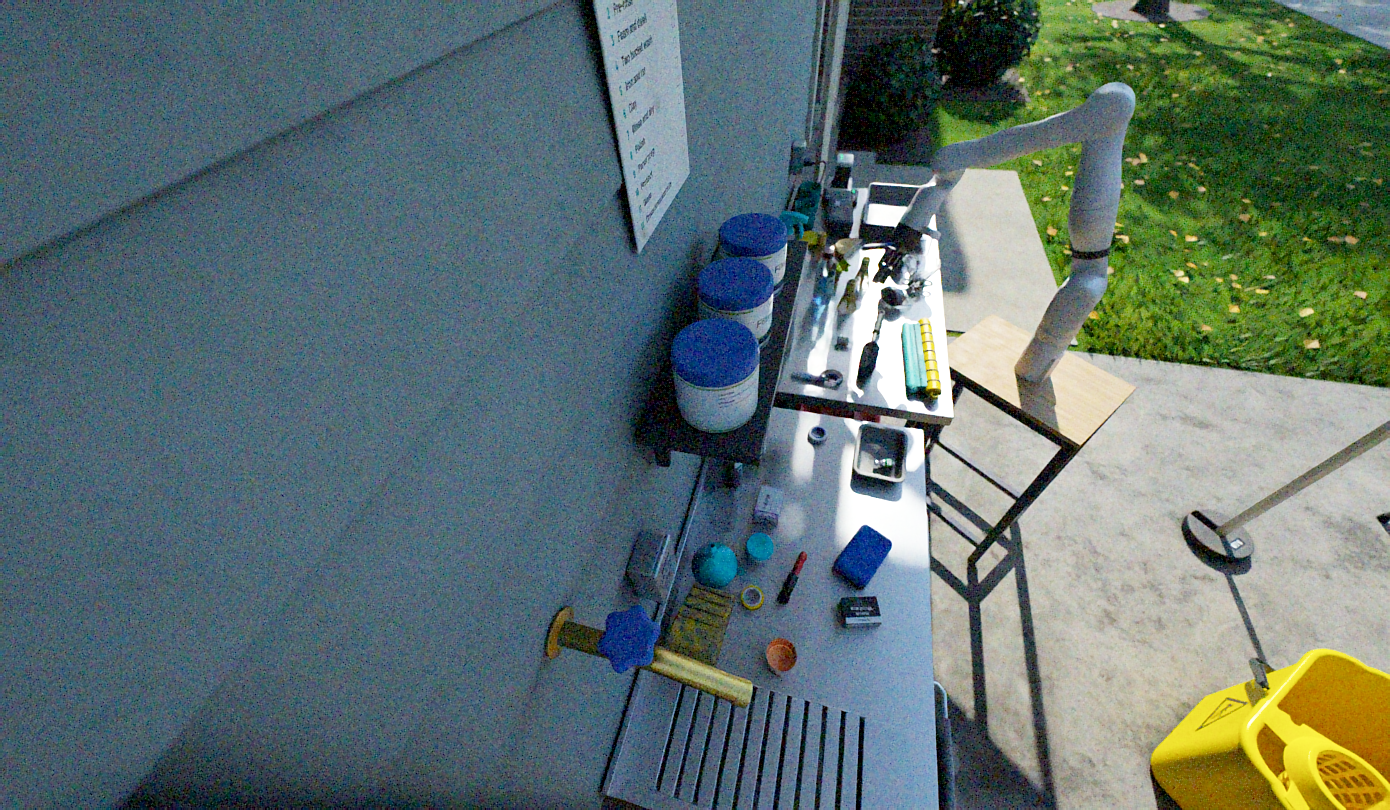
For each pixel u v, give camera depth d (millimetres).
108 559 164
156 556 176
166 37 156
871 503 1123
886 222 1943
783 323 767
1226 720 1294
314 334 220
